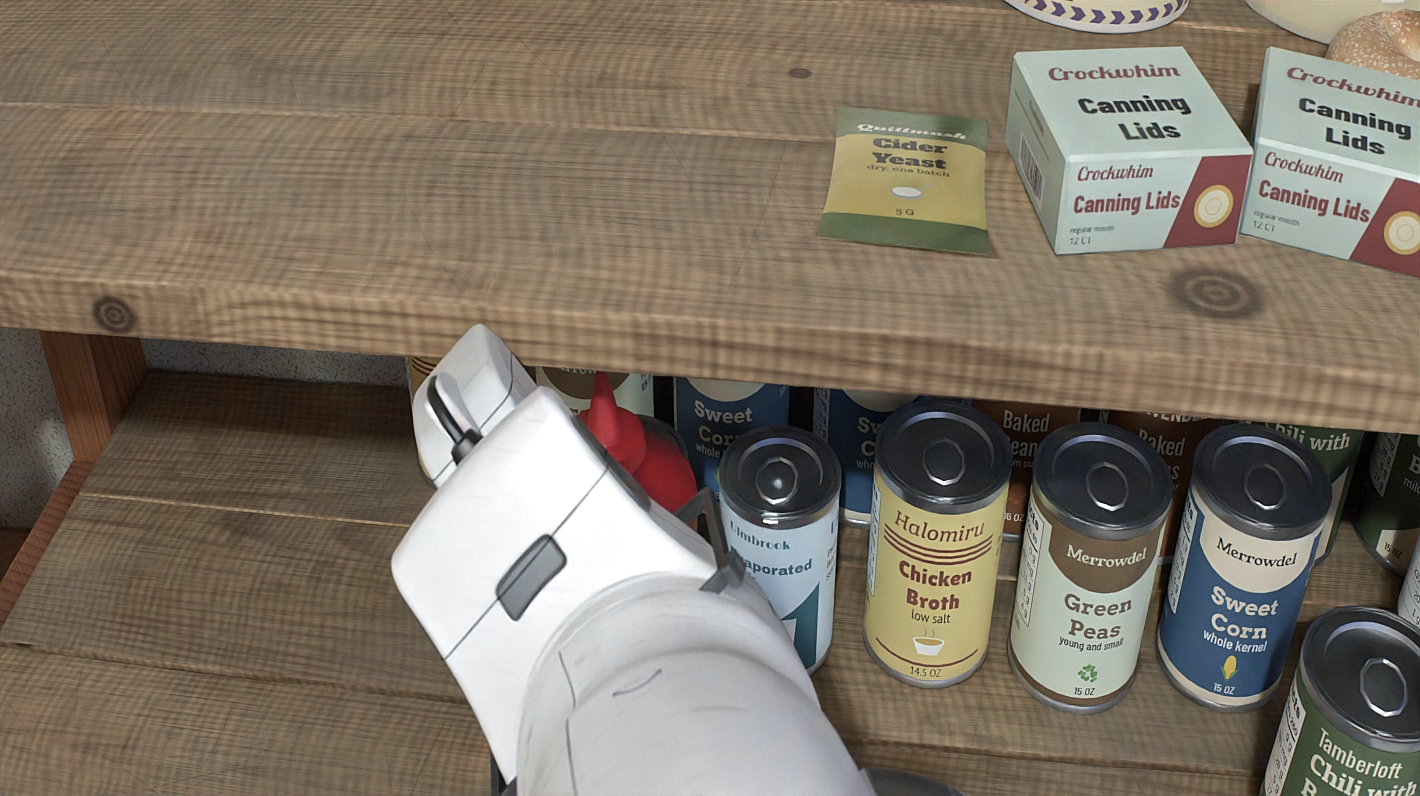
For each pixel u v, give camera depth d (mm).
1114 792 737
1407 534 830
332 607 838
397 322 513
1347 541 866
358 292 511
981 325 493
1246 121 595
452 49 647
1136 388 489
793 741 302
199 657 810
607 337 506
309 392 982
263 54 649
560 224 541
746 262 522
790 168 568
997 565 774
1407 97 535
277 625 828
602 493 387
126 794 741
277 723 776
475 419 439
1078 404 495
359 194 559
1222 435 757
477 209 550
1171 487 729
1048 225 527
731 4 676
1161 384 487
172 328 528
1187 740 760
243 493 909
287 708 783
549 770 324
